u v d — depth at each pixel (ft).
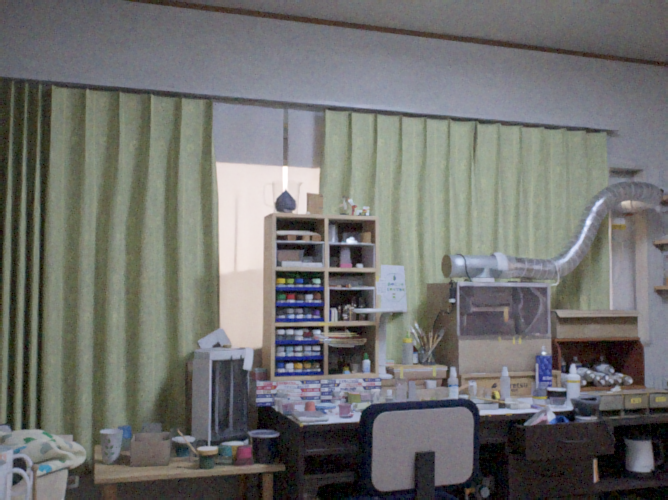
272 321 9.405
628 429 11.536
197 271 10.239
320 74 11.164
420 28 11.566
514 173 11.885
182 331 9.966
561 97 12.488
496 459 9.073
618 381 10.967
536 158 12.020
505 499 8.855
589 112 12.648
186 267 10.041
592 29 11.584
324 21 11.192
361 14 10.996
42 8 9.976
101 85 9.906
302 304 9.502
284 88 10.974
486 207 11.758
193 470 8.081
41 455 5.157
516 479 8.839
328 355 9.775
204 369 8.986
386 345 11.051
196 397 9.056
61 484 4.807
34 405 9.331
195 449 9.019
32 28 9.922
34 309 9.370
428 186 11.238
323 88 11.166
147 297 9.840
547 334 10.356
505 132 11.902
